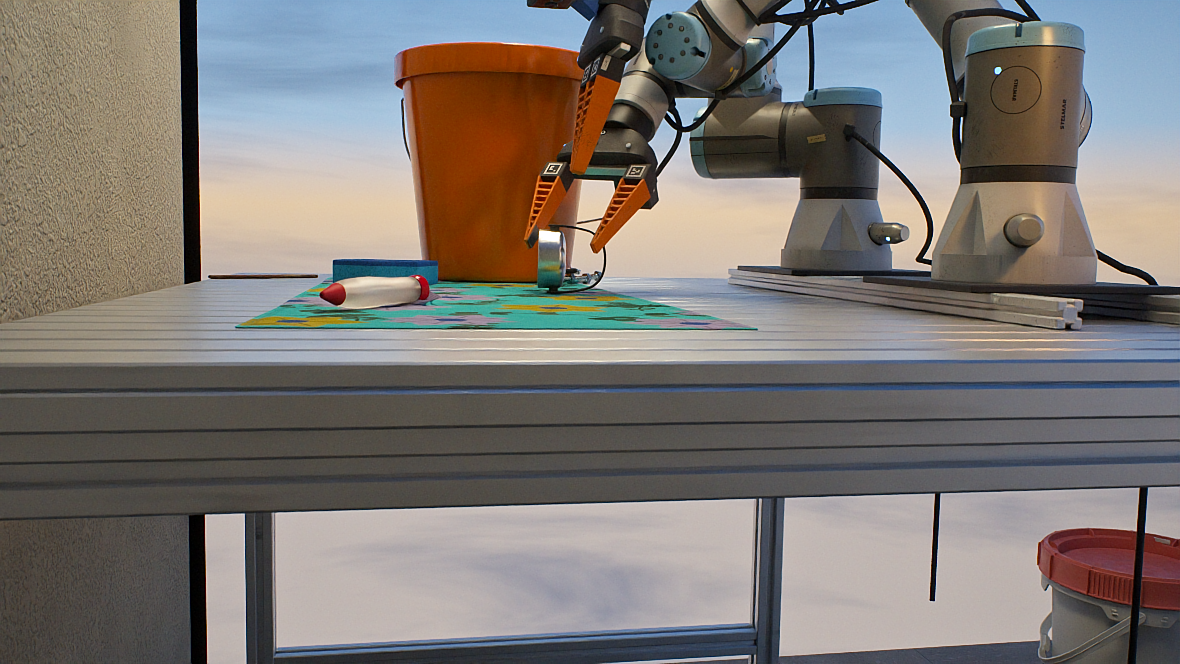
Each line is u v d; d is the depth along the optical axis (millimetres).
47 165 831
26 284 784
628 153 1021
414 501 448
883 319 747
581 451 459
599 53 962
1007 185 805
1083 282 798
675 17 961
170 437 426
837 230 1145
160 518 1231
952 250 836
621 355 475
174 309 710
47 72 831
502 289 1066
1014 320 719
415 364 436
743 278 1300
